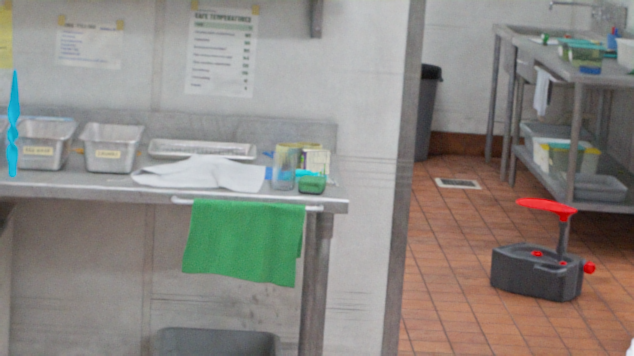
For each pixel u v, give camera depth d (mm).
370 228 5336
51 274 5310
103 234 5284
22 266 5296
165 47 5124
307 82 5186
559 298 7284
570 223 9009
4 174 4545
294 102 5202
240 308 5384
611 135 10084
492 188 9837
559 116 10880
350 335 5435
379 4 5130
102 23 5089
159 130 5169
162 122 5162
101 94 5153
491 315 6991
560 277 7254
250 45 5137
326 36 5148
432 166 10413
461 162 10643
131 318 5370
